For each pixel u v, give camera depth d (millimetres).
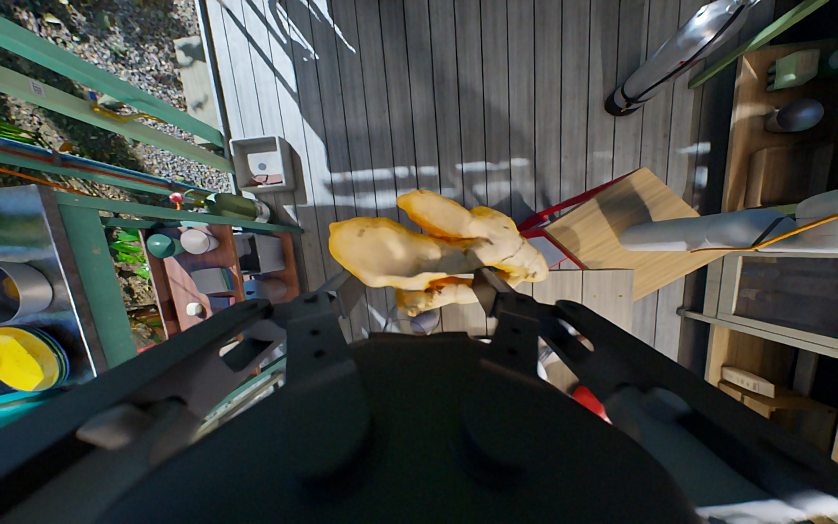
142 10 1384
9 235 479
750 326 880
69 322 498
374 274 84
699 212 1077
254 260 1223
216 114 1350
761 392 902
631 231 471
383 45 1115
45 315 502
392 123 1166
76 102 704
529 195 1147
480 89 1098
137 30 1405
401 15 1086
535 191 1146
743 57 824
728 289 944
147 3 1377
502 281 105
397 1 1079
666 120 1035
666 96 1021
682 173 1060
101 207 545
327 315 56
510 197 1177
